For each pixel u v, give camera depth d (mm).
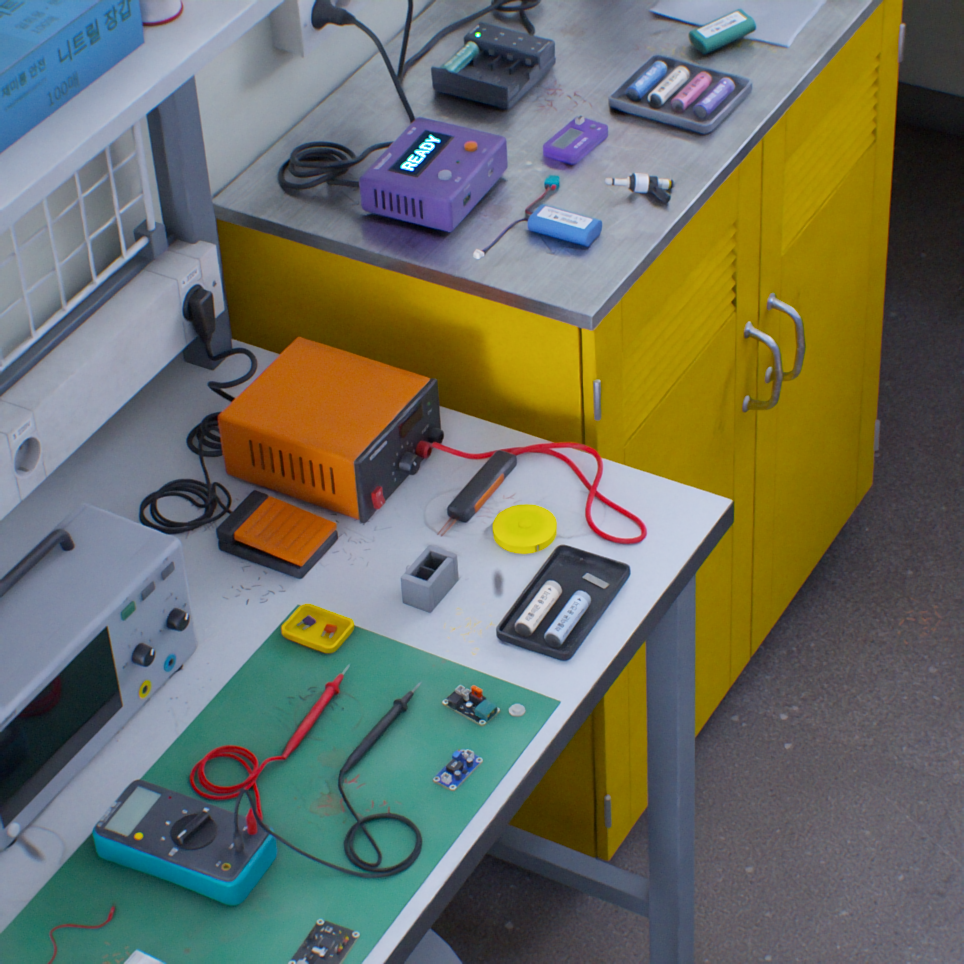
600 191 2791
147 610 2356
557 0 3109
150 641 2377
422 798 2310
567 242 2720
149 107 2235
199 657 2466
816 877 3217
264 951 2184
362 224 2763
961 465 3810
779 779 3346
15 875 2265
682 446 2962
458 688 2405
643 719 3116
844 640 3538
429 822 2288
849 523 3723
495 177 2796
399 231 2750
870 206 3303
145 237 2650
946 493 3763
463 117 2917
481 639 2467
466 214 2753
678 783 2818
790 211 3060
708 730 3419
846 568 3650
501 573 2538
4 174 2133
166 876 2242
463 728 2375
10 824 2266
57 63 2186
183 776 2344
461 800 2307
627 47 3018
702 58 2992
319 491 2600
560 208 2770
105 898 2237
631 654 2476
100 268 2687
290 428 2590
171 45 2280
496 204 2781
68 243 2624
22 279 2483
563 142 2846
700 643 3219
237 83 2813
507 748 2353
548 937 3163
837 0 3079
